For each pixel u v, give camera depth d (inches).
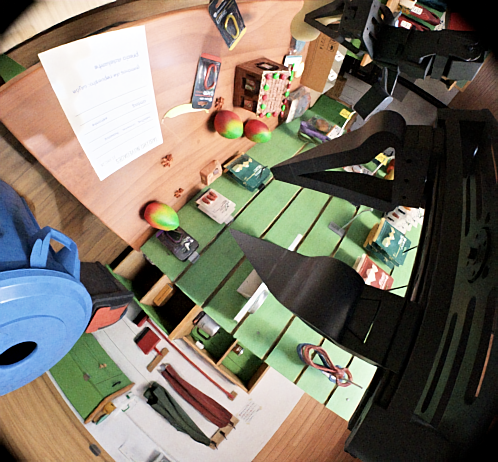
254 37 13.96
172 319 74.97
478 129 2.21
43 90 6.19
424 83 100.91
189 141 17.30
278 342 17.99
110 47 7.27
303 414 63.35
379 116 2.89
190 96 13.85
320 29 7.36
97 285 47.69
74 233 44.11
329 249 22.18
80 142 9.41
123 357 68.38
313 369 17.00
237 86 16.62
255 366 70.17
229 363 70.21
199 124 16.83
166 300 67.67
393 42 6.23
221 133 17.23
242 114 20.98
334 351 17.72
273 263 2.97
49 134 7.67
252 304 16.26
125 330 72.78
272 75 14.48
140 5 18.60
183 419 57.01
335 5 6.13
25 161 25.51
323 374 16.81
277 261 2.94
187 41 10.23
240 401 65.01
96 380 49.68
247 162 24.43
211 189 22.85
